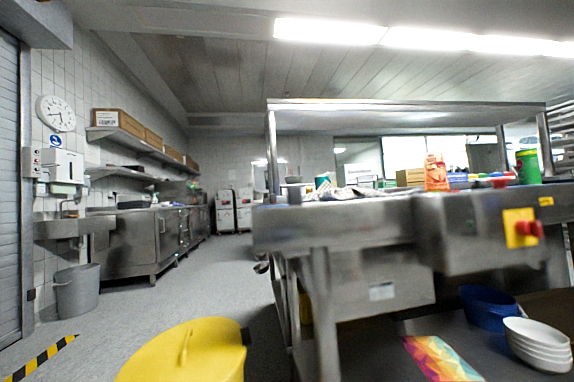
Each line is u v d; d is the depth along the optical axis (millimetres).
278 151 5970
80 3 1832
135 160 2890
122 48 2534
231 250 3364
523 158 880
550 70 4012
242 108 4641
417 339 768
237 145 5777
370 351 728
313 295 425
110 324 1417
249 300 1611
